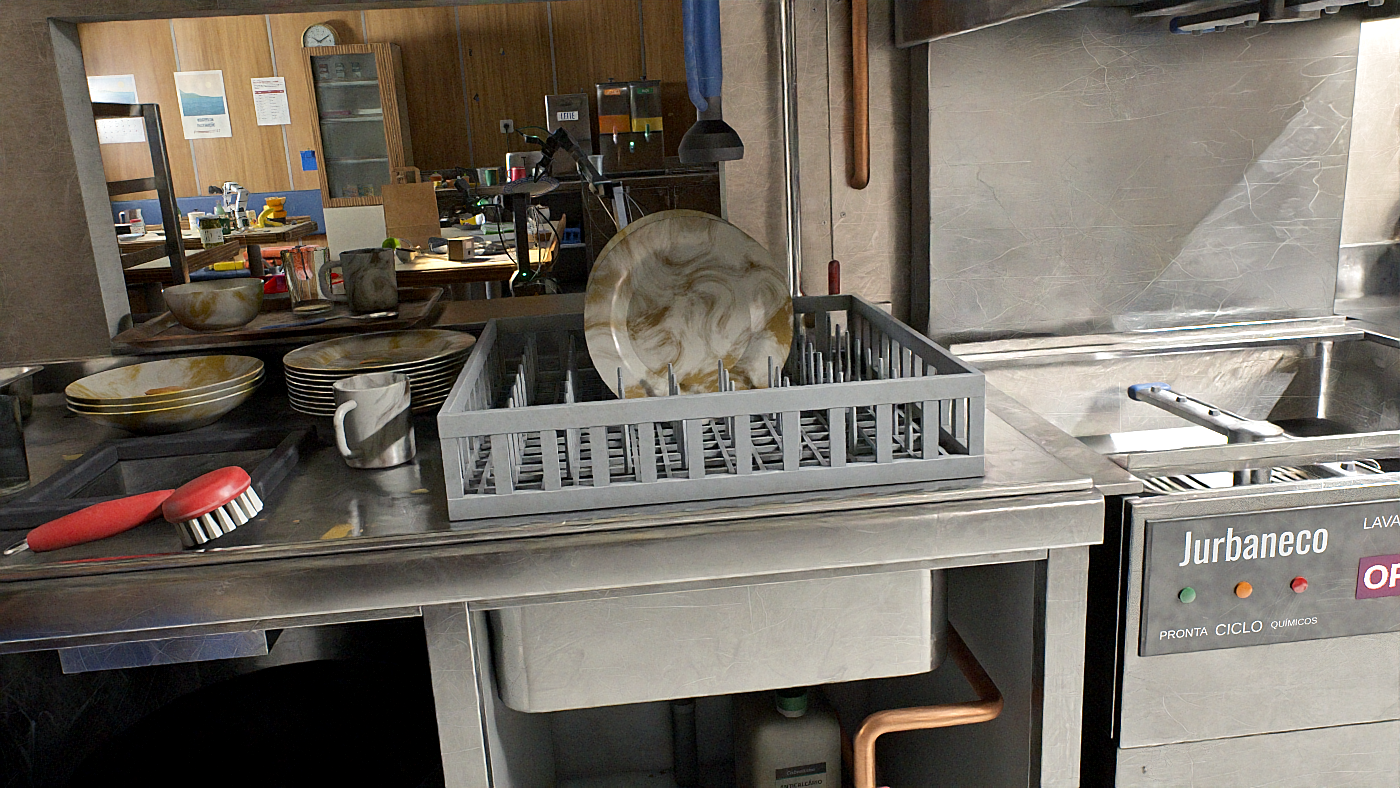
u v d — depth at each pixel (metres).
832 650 1.050
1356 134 1.631
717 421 1.202
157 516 0.939
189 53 6.856
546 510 0.971
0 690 1.132
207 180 7.056
